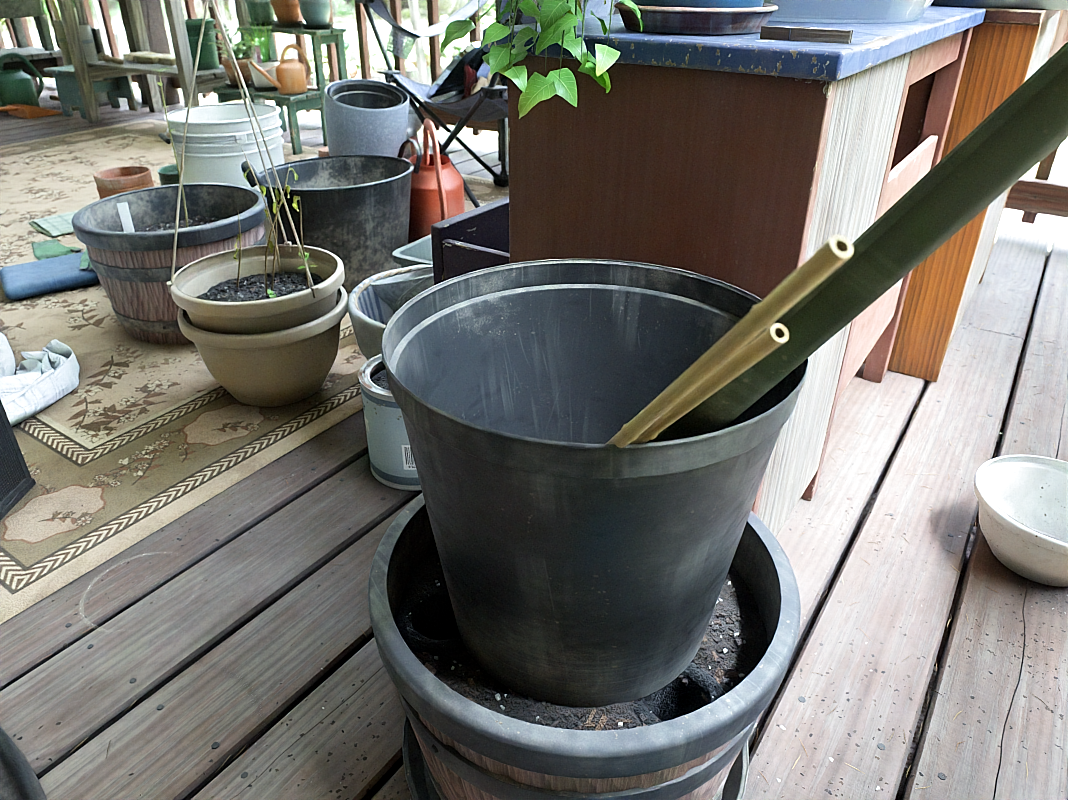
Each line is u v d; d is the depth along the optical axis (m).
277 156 2.076
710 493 0.479
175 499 1.146
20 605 0.956
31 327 1.676
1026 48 1.184
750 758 0.785
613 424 0.743
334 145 2.058
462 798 0.638
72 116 3.991
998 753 0.784
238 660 0.892
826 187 0.693
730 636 0.668
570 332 0.713
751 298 0.618
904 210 0.333
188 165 1.993
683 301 0.670
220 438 1.290
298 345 1.298
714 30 0.683
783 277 0.696
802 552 1.056
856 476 1.211
